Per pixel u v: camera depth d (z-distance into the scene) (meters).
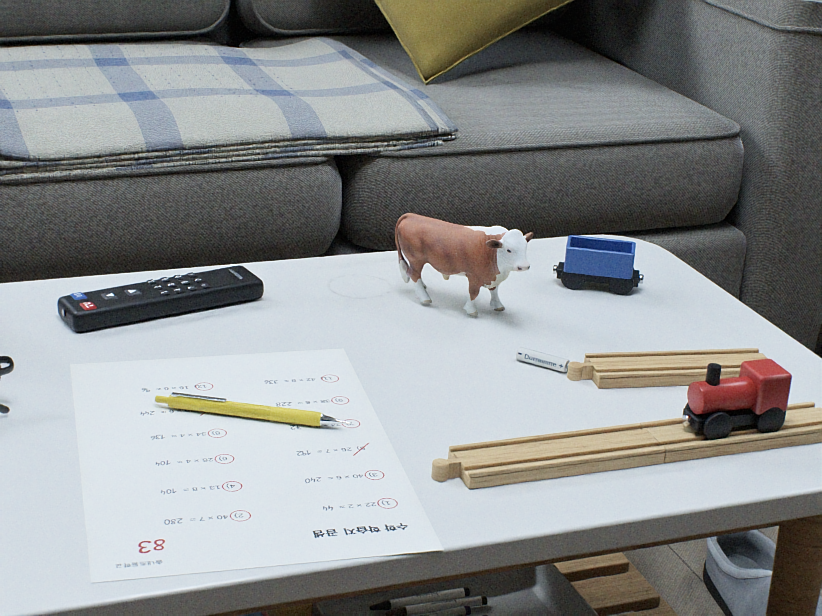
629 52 2.067
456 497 0.952
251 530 0.901
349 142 1.609
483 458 0.977
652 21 2.002
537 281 1.310
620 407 1.085
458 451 0.991
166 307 1.189
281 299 1.243
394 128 1.625
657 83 1.930
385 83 1.752
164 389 1.074
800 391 1.126
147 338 1.156
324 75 1.796
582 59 2.010
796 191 1.786
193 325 1.184
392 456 0.997
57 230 1.508
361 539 0.898
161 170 1.530
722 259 1.813
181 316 1.199
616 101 1.808
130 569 0.855
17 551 0.867
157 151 1.529
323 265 1.320
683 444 1.010
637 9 2.037
